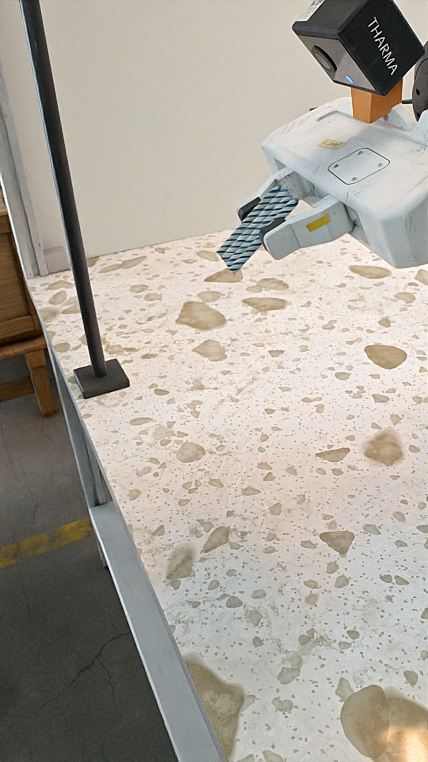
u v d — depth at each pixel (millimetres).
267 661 431
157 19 950
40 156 985
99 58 946
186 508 564
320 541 521
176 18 961
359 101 350
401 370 738
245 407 692
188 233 1166
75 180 1028
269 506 560
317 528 534
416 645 434
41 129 965
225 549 520
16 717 1192
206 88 1038
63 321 901
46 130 577
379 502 556
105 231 1097
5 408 2109
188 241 1153
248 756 377
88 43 928
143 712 1189
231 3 982
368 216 301
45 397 2013
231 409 691
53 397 2150
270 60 1058
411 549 508
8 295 1786
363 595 473
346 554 508
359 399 693
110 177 1050
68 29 907
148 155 1057
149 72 987
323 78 1115
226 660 433
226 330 848
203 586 489
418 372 733
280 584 486
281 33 1041
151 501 574
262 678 420
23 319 1826
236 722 395
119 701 1210
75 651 1310
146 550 524
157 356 799
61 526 1625
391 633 443
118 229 1105
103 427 676
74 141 995
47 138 581
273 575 494
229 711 402
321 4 328
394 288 932
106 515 1336
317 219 339
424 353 768
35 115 951
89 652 1306
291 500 565
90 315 692
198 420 677
